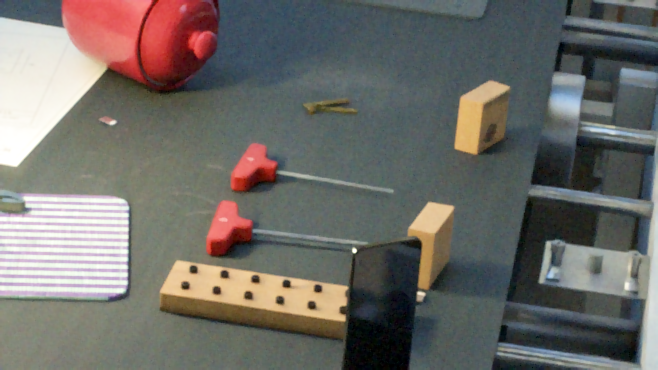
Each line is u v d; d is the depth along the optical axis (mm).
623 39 3163
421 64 2666
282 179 2329
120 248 2143
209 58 2632
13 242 2138
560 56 3128
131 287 2079
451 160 2408
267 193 2294
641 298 2214
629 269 2254
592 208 2441
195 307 2031
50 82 2525
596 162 4239
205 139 2411
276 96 2539
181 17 2449
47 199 2232
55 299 2046
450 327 2053
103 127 2420
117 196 2261
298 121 2476
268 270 2133
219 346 1987
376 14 2815
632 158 3050
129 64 2470
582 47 3174
